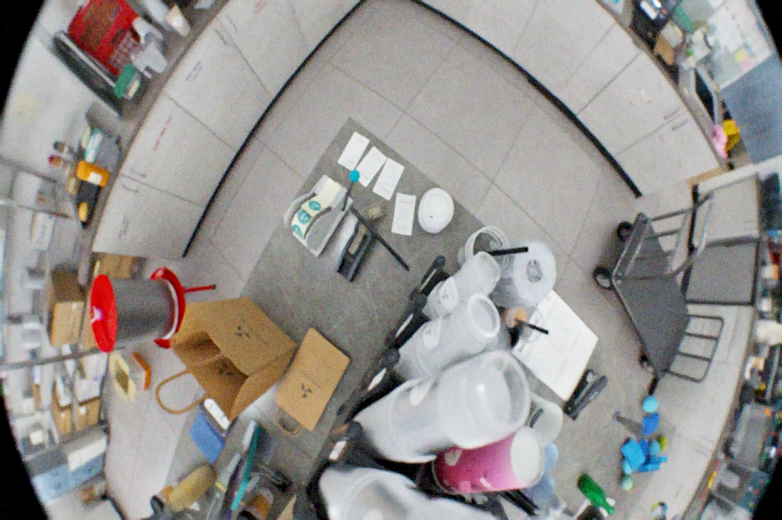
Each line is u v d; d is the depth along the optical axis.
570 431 0.673
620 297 1.328
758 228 0.750
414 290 0.699
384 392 0.423
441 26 1.787
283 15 1.231
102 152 0.745
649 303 1.311
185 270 1.629
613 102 1.267
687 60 0.754
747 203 0.905
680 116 0.895
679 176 1.150
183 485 0.523
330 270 0.719
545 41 1.329
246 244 1.644
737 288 0.924
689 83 0.804
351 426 0.293
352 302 0.712
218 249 1.641
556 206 1.661
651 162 1.308
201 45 0.895
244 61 1.208
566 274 1.622
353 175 0.615
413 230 0.728
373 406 0.370
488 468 0.241
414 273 0.718
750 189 0.876
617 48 0.981
